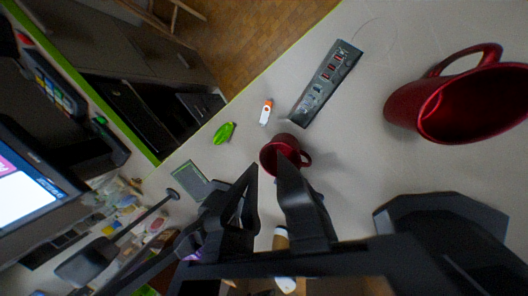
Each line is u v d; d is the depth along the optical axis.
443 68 0.155
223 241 0.078
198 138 0.372
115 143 0.510
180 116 0.876
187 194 0.547
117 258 5.363
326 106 0.228
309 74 0.215
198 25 1.106
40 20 0.425
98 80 0.537
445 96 0.171
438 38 0.156
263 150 0.223
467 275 0.171
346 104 0.216
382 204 0.276
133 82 0.646
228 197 0.100
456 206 0.220
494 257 0.168
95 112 0.472
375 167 0.246
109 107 0.496
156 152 0.569
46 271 4.395
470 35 0.147
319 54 0.199
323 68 0.183
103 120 0.478
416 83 0.159
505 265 0.168
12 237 2.087
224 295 1.800
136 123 0.546
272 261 0.055
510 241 0.227
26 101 0.511
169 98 0.953
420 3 0.149
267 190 0.374
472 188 0.211
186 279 0.074
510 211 0.208
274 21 0.928
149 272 0.262
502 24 0.138
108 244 0.348
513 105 0.118
